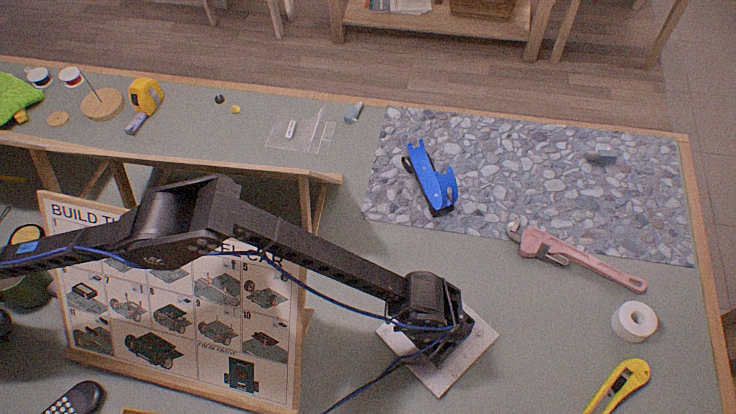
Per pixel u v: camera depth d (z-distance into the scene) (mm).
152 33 2572
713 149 2055
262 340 808
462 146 1170
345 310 969
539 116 2183
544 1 2089
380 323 953
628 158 1134
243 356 832
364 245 1043
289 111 1251
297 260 656
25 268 717
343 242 1049
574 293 971
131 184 1149
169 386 886
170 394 898
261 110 1256
